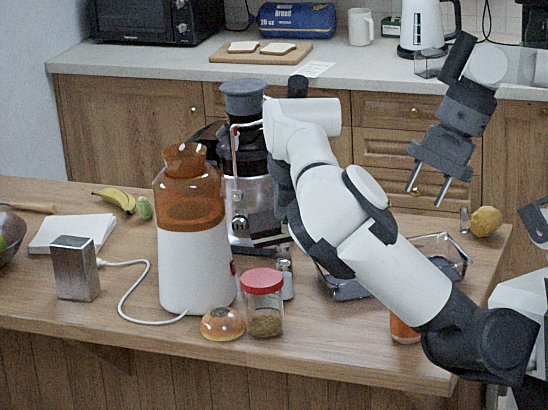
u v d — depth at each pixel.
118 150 4.142
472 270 2.304
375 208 1.508
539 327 1.582
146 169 4.131
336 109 1.742
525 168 3.597
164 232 2.148
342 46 3.992
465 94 1.848
